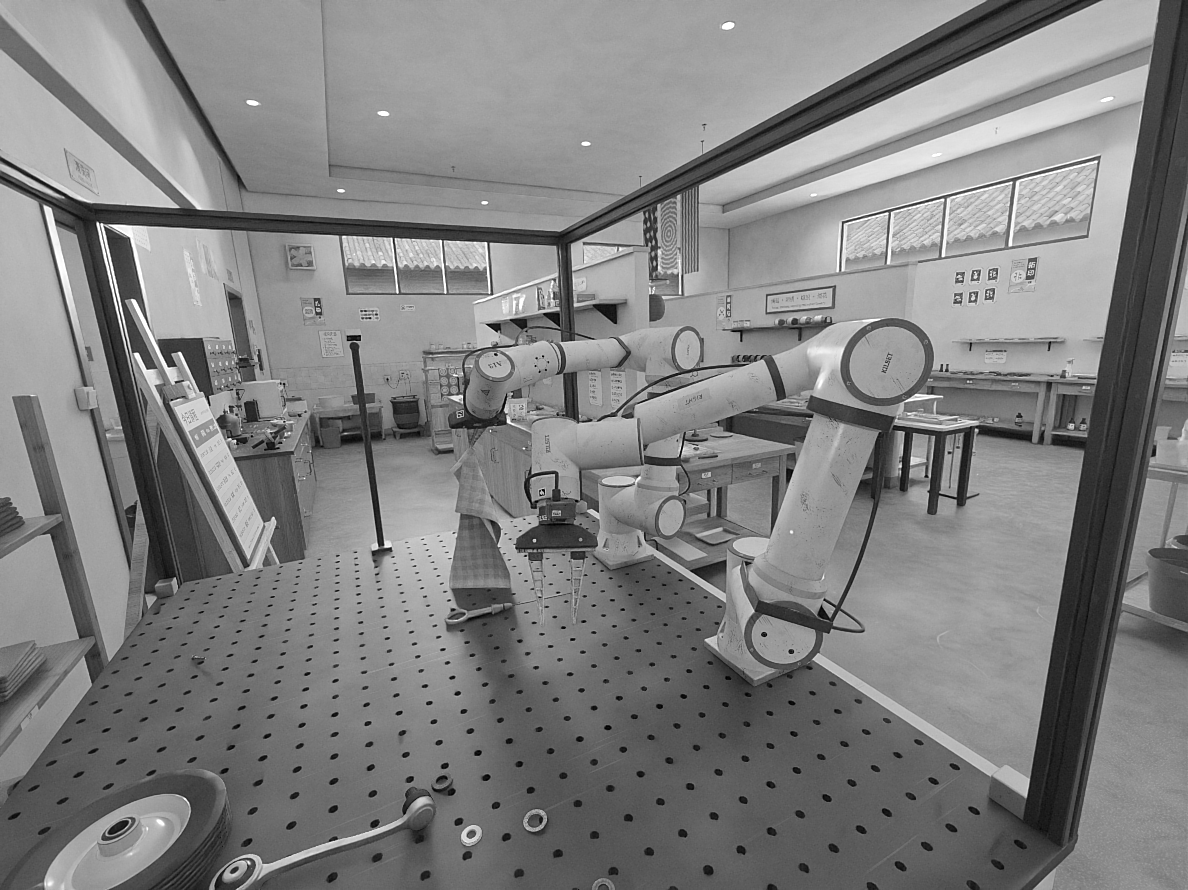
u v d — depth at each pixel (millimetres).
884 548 3396
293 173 6488
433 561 1488
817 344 791
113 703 929
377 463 6495
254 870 589
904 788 695
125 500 4023
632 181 7863
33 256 1850
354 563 1495
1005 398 6855
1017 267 6552
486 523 1256
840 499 731
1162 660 2179
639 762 754
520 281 9201
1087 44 4471
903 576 3004
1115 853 1399
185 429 1629
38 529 1096
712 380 882
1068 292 6132
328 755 790
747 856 612
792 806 675
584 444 804
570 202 8360
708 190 8514
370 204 7932
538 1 3622
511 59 4349
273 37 3671
